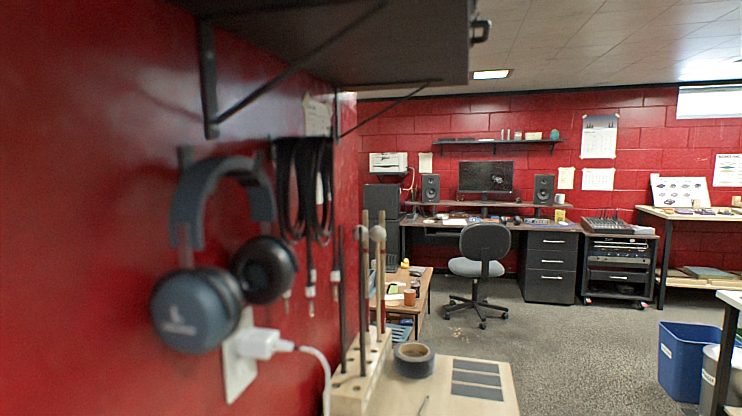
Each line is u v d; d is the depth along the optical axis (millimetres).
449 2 406
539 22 1833
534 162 3966
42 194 283
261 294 479
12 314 266
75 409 311
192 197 356
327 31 496
